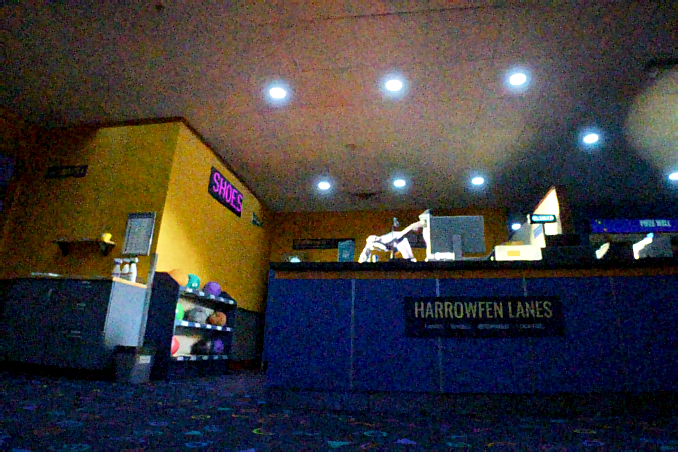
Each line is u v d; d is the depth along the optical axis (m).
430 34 3.254
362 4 2.978
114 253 4.031
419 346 2.319
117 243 4.065
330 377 2.327
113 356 3.342
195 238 4.750
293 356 2.395
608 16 2.965
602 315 2.235
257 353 6.628
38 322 3.356
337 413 2.172
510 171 5.712
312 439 1.521
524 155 5.230
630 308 2.225
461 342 2.295
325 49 3.455
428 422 1.937
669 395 2.071
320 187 6.446
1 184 7.829
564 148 5.014
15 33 3.204
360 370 2.318
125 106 4.311
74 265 4.050
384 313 2.409
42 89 3.987
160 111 4.408
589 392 2.113
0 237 4.248
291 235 7.487
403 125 4.617
